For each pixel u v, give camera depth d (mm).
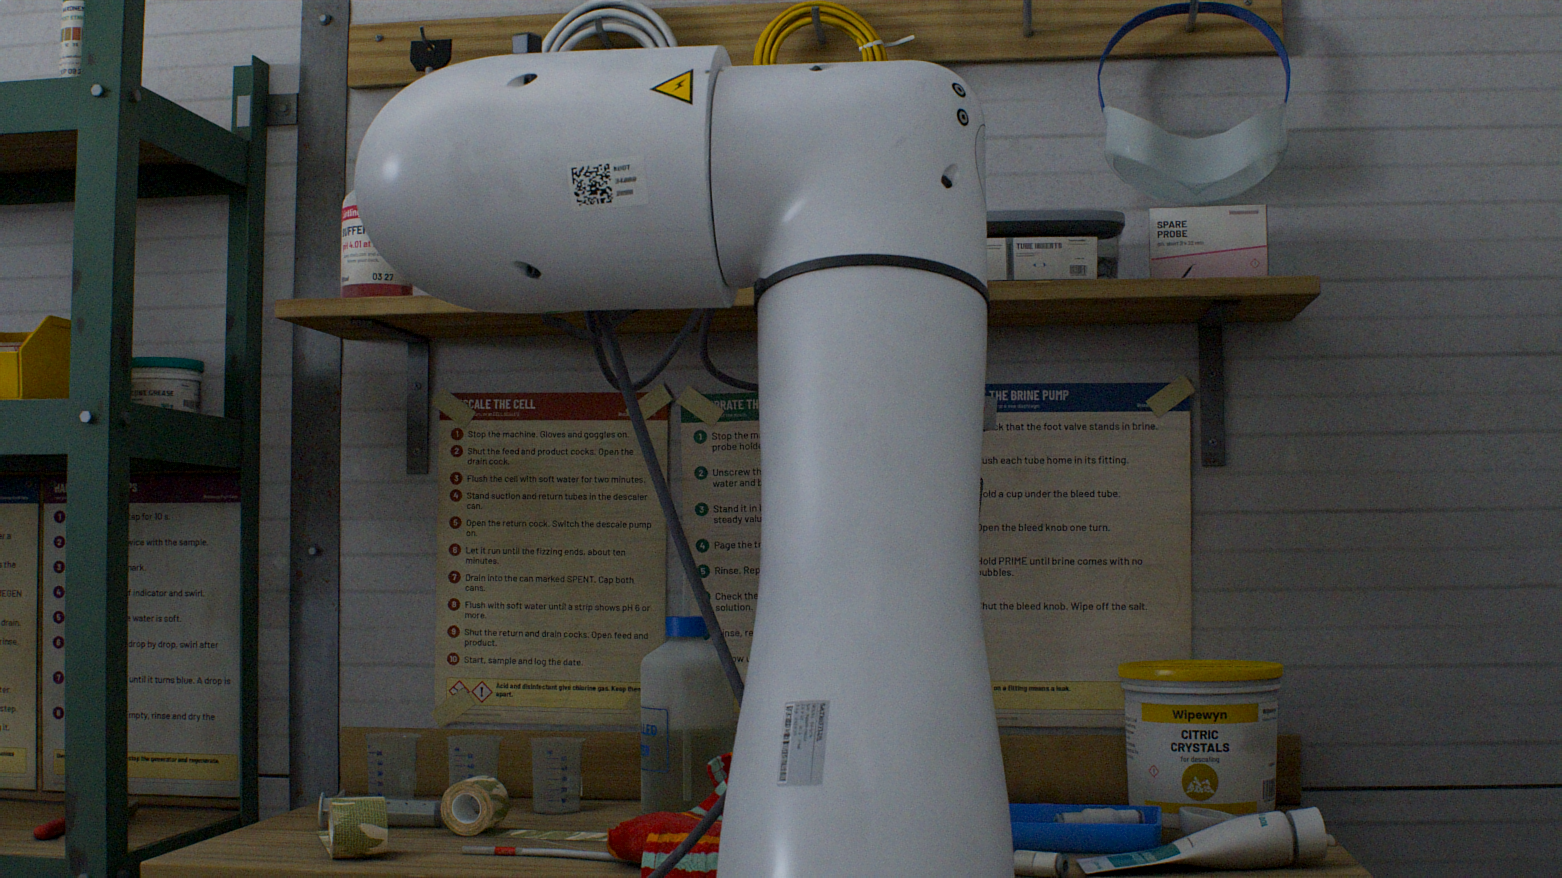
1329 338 1574
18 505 1710
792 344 800
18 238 1740
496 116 828
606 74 835
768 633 771
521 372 1664
